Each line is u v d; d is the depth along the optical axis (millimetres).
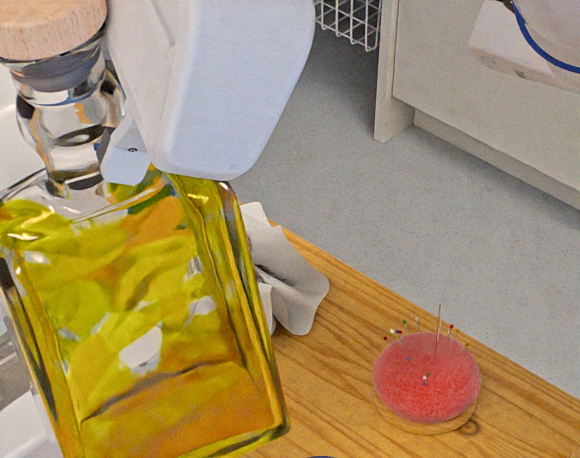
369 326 1166
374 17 2817
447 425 1086
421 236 2388
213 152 615
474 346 1153
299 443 1081
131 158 687
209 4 589
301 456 1072
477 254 2361
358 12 2828
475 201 2451
